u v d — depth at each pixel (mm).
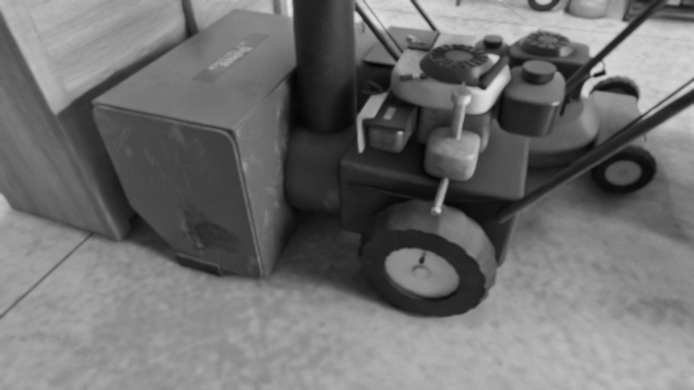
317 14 971
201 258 1273
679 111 709
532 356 1095
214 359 1102
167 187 1117
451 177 1010
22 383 1068
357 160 1098
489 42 1545
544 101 949
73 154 1184
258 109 1005
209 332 1158
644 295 1222
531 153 1520
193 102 1018
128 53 1327
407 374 1065
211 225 1155
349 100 1129
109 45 1260
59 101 1110
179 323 1179
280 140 1142
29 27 1007
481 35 2537
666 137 1767
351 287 1255
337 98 1104
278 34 1300
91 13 1187
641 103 1959
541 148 1514
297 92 1176
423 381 1052
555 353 1100
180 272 1306
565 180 871
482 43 1579
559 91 973
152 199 1172
